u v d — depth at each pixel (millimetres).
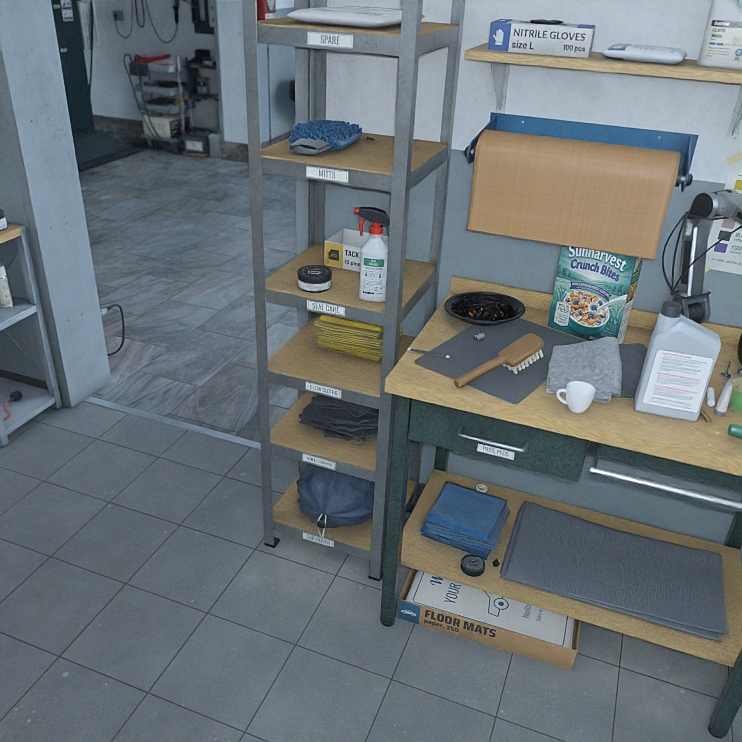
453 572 2084
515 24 1689
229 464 2865
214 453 2923
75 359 3119
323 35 1623
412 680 2046
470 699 2000
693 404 1620
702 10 1693
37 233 2767
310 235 2285
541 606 2000
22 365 3167
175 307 4084
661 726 1953
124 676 2019
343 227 2291
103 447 2928
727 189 1722
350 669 2068
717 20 1572
